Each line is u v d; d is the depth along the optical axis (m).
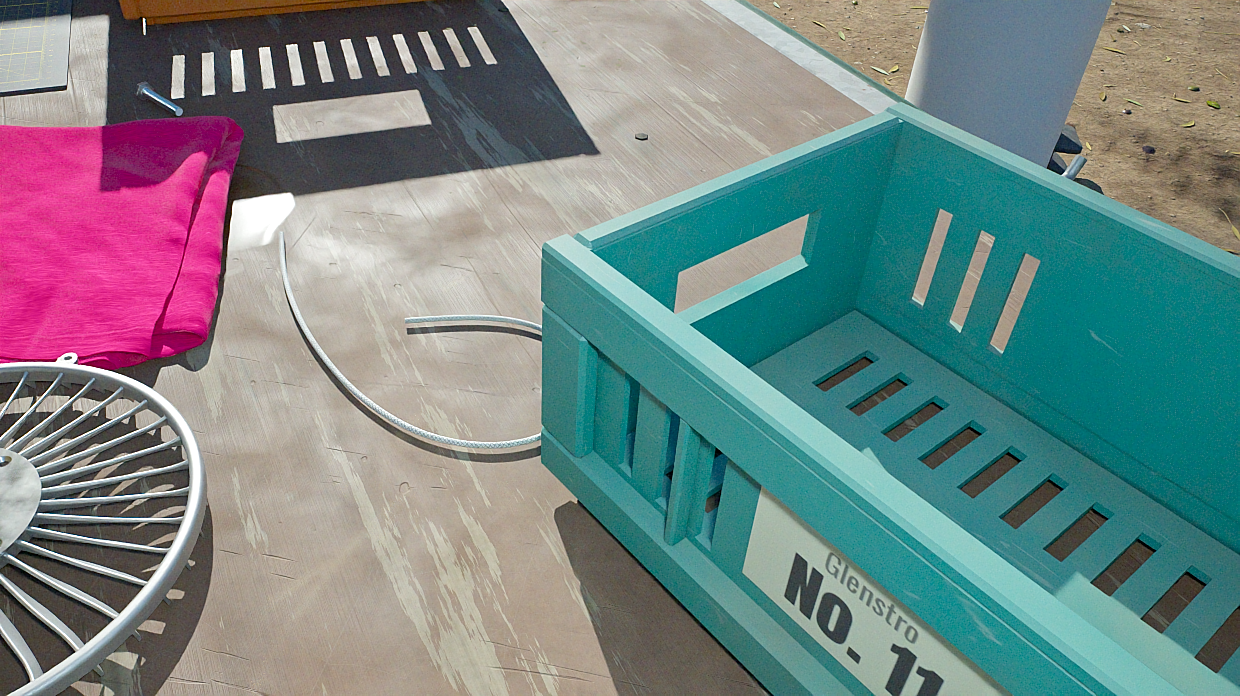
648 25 0.801
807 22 2.509
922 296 0.520
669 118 0.671
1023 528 0.376
